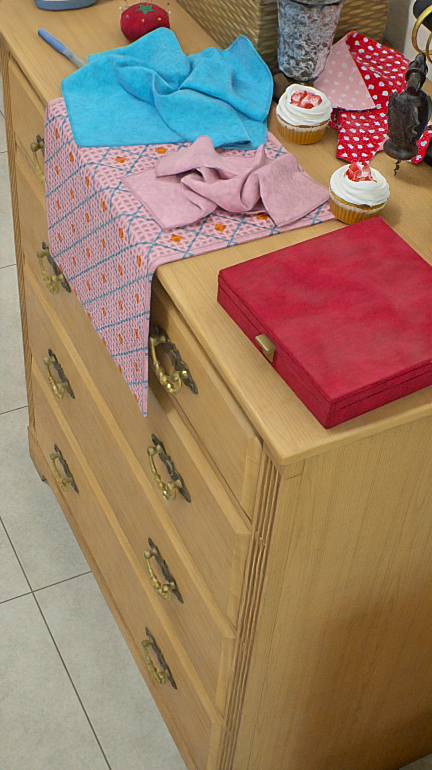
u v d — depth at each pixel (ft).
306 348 3.552
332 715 5.194
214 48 4.891
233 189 4.106
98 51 4.911
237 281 3.744
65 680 6.422
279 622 4.298
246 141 4.465
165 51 4.714
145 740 6.206
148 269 4.007
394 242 3.930
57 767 6.069
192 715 5.478
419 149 4.492
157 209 4.146
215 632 4.726
